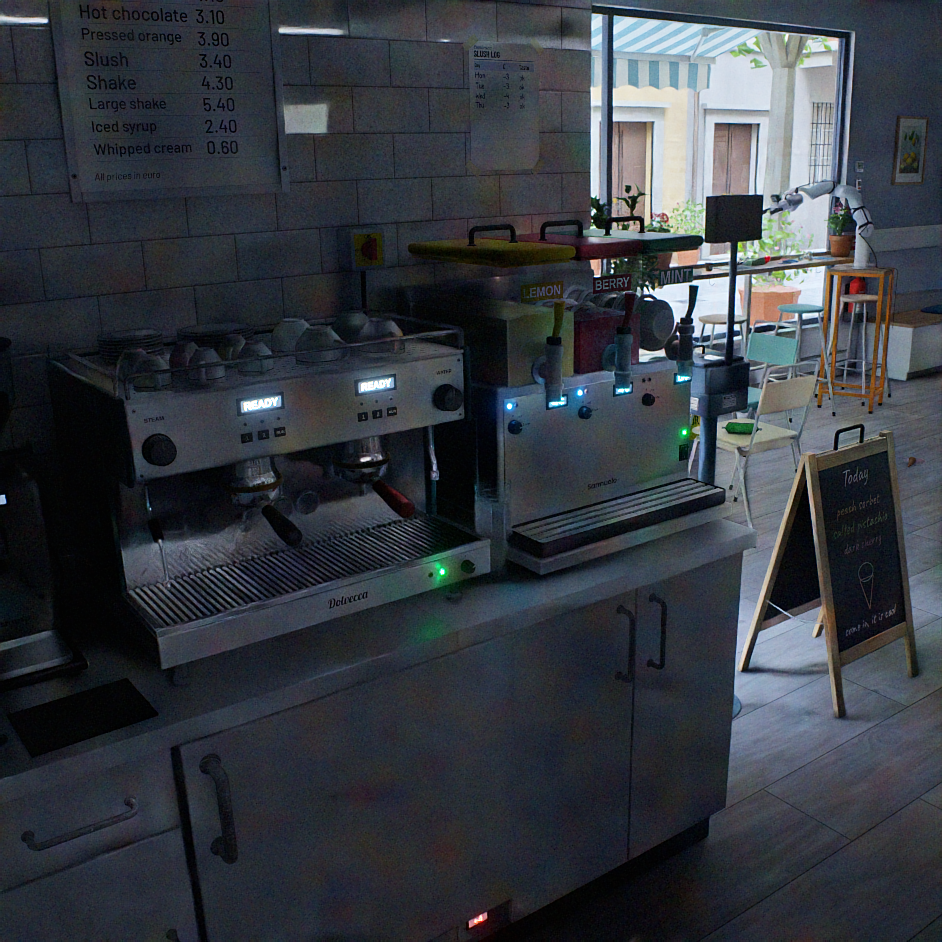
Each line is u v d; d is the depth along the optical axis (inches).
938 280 341.48
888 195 318.94
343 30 84.48
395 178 90.65
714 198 107.79
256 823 67.40
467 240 88.84
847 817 107.11
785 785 113.13
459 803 77.98
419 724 73.73
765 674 137.87
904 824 105.53
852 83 296.25
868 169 309.91
